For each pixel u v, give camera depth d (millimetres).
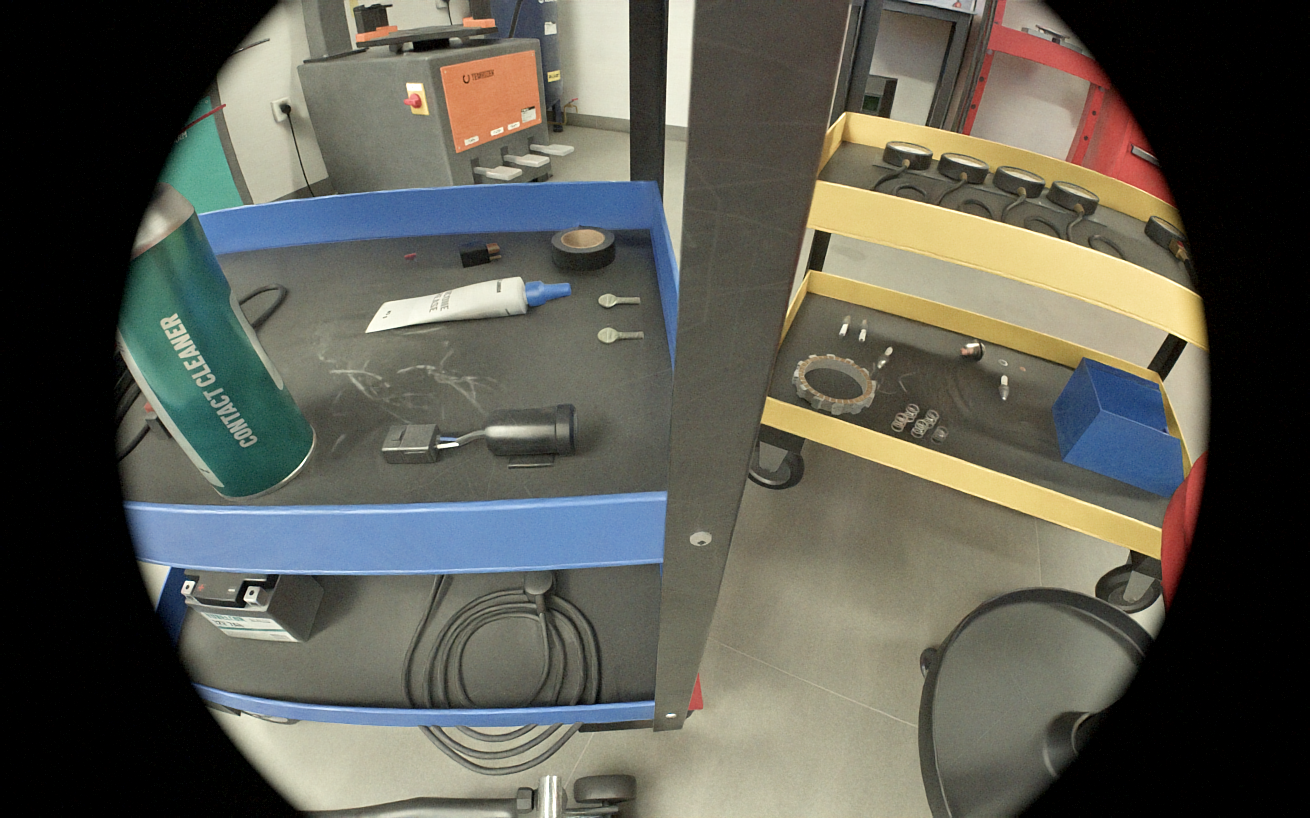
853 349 900
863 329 929
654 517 204
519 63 1711
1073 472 682
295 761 529
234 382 210
